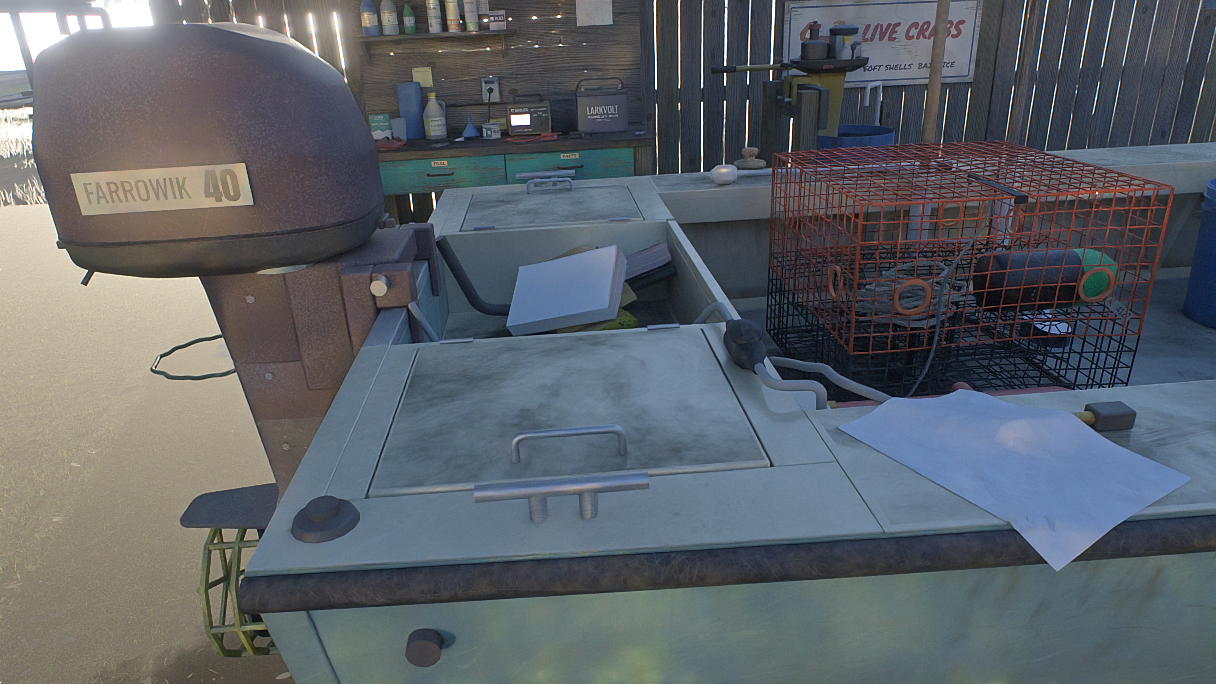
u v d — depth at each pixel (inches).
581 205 79.63
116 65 47.11
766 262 94.89
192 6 171.67
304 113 49.83
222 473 109.26
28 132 511.66
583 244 73.33
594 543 29.20
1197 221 98.13
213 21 173.13
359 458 35.66
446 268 73.28
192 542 94.77
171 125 47.72
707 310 50.05
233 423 123.01
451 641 31.82
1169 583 32.03
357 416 39.49
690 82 185.64
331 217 51.84
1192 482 30.99
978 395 38.56
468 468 34.16
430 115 160.76
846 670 34.85
